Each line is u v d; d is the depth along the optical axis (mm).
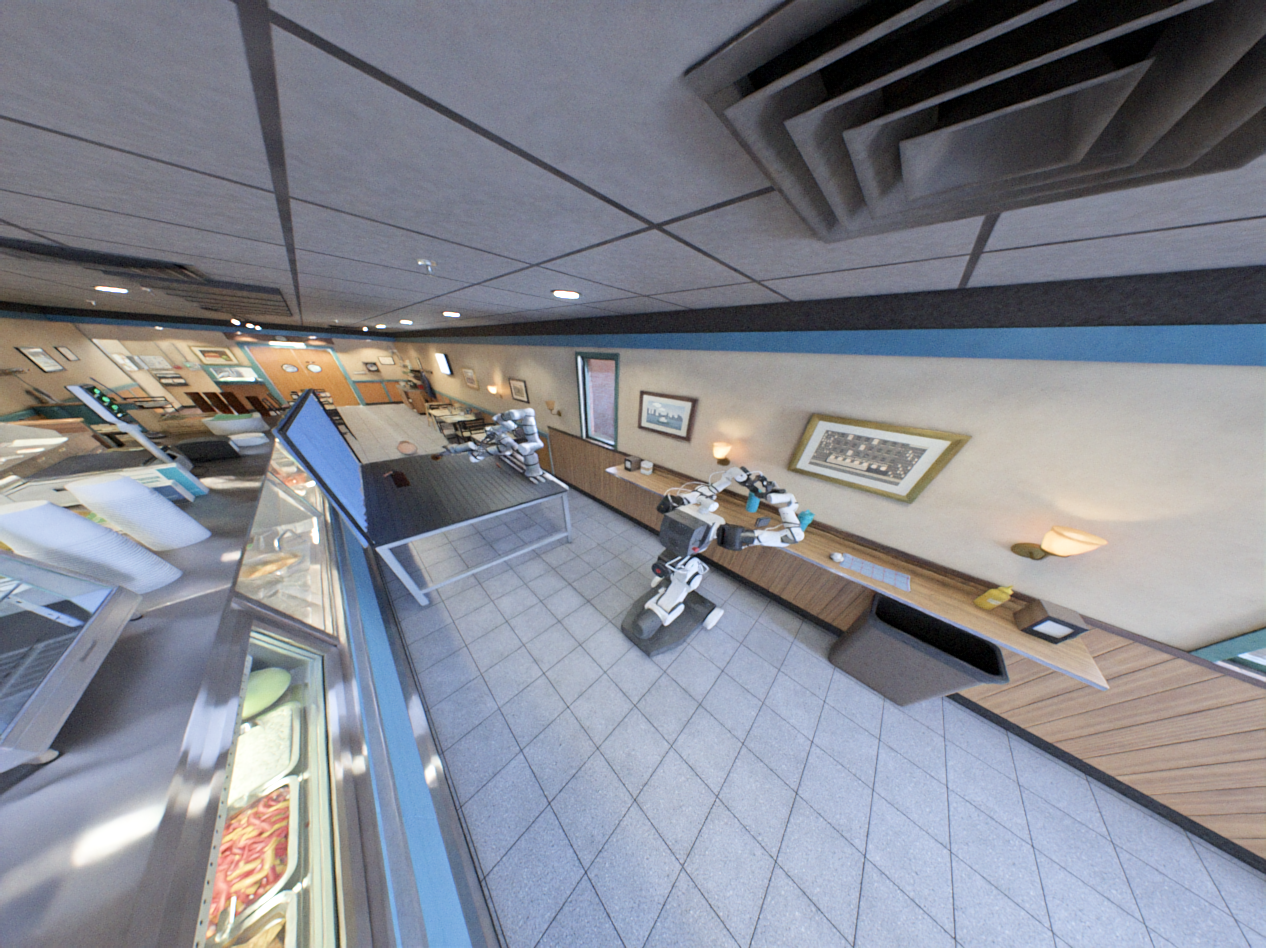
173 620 706
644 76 315
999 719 1526
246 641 757
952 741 1468
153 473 1150
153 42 308
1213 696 1022
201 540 984
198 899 409
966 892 1041
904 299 1120
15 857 381
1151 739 1172
